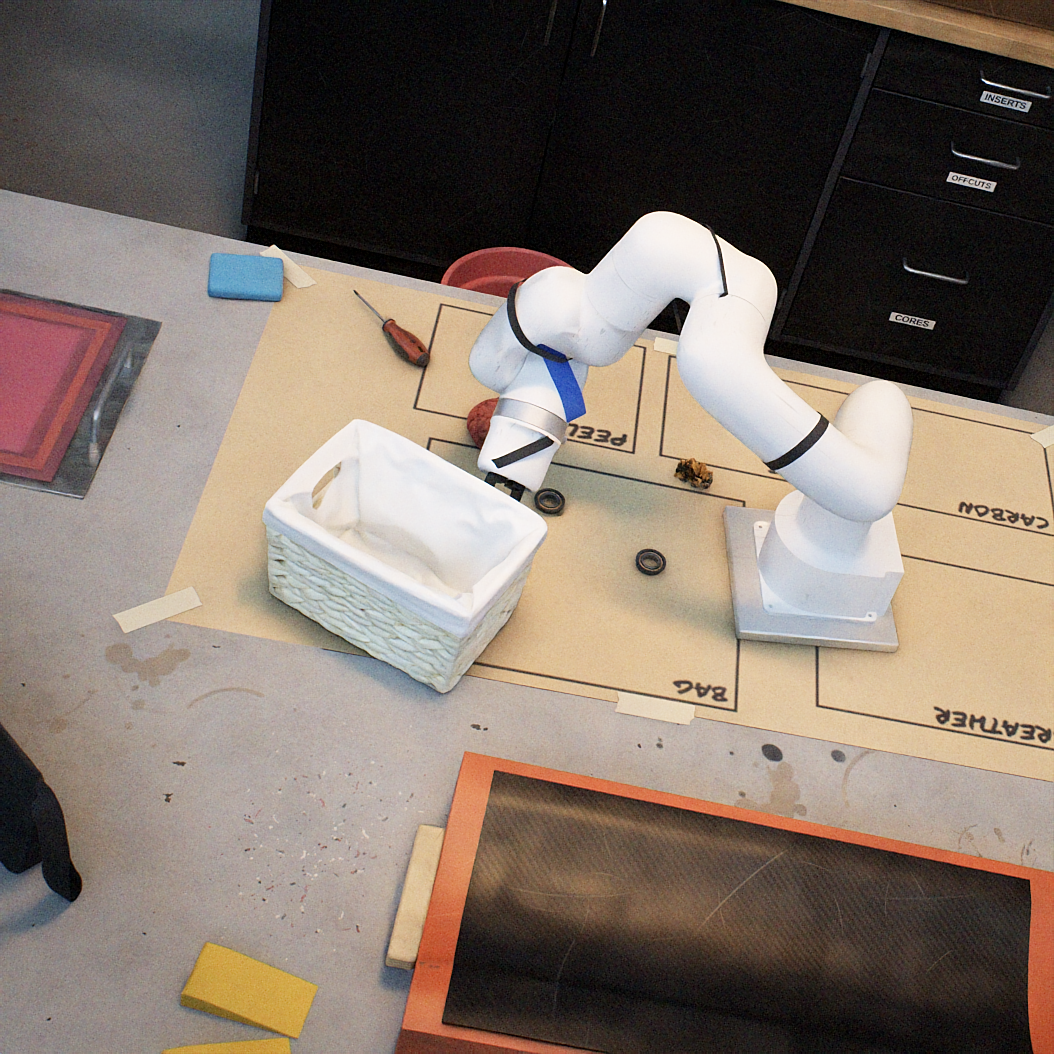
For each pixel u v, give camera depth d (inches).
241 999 55.56
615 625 71.62
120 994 55.22
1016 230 130.84
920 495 82.32
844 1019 59.26
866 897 62.59
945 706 72.99
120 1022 54.58
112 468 70.95
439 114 125.28
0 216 80.25
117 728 62.21
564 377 70.52
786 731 69.84
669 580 74.22
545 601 71.60
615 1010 56.54
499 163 127.96
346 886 59.97
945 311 136.13
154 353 76.33
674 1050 56.04
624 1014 56.52
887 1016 59.92
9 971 54.86
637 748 67.40
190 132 144.48
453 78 123.28
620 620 71.88
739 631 72.46
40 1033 53.70
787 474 65.36
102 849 58.67
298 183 129.57
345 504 69.51
